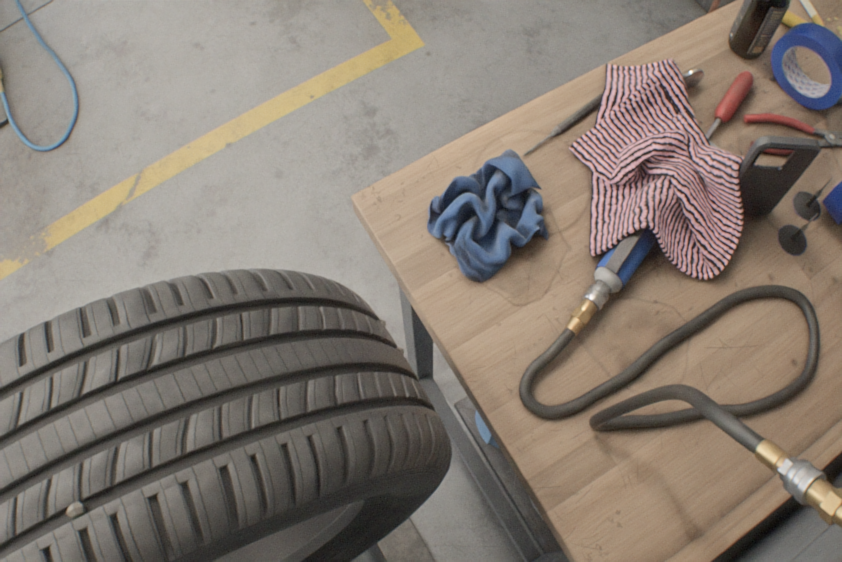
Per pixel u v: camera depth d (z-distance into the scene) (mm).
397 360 676
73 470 442
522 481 801
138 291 527
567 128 931
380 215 895
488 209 852
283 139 1937
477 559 1546
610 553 746
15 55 2109
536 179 906
